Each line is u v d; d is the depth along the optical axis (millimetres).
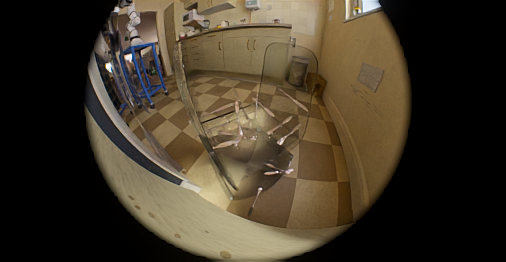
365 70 344
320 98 1128
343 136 514
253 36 1233
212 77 1785
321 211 185
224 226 76
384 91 189
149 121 691
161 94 1213
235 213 245
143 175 69
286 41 1009
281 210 247
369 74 308
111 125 53
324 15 893
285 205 266
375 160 156
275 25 917
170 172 166
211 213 114
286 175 407
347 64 580
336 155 442
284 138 341
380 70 205
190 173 394
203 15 1579
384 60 163
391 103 137
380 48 172
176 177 194
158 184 87
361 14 214
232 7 1335
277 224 187
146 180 65
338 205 170
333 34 781
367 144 257
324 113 851
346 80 605
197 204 125
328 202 211
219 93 1208
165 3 1163
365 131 306
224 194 325
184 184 217
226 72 1672
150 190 53
